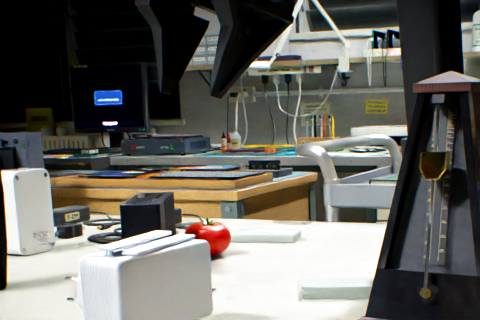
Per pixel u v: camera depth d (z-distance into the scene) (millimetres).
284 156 2995
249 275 958
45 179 1145
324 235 1234
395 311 686
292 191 1695
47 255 1128
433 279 668
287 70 3405
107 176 1618
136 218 930
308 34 3513
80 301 693
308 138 3319
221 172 1614
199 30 736
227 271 985
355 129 3280
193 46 734
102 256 660
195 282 721
